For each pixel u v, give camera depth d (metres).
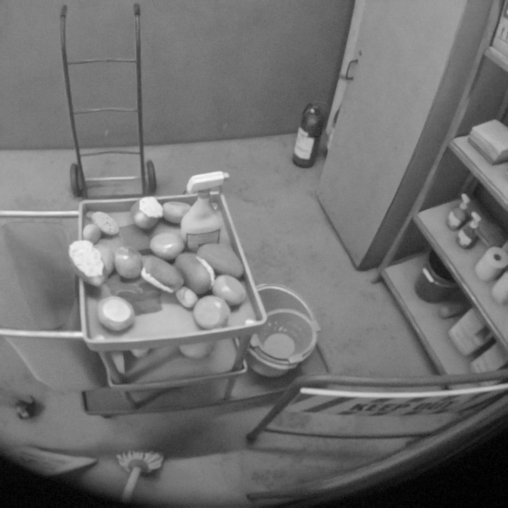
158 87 2.609
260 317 0.843
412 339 1.528
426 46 1.472
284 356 1.250
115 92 2.549
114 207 1.129
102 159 2.611
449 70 1.389
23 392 1.120
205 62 2.611
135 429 1.085
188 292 0.870
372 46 1.837
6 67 2.287
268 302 1.501
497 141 1.307
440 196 1.790
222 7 2.473
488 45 1.258
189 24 2.470
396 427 1.088
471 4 1.279
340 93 2.871
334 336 1.585
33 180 2.333
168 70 2.572
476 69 1.296
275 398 1.283
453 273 1.317
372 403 0.721
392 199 1.668
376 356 1.462
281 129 3.017
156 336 0.750
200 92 2.701
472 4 1.280
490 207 1.604
